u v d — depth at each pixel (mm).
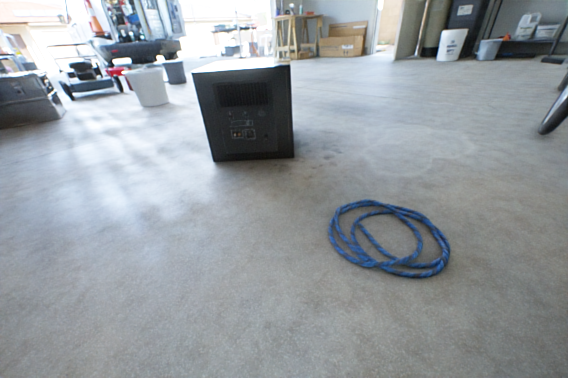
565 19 2949
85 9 4755
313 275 534
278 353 407
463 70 2613
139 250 637
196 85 887
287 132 980
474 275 506
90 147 1345
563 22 2969
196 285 533
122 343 439
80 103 2519
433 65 3075
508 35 3230
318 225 671
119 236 690
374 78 2573
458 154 972
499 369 368
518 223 625
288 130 975
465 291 478
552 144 989
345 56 4811
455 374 366
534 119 1240
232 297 502
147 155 1189
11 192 960
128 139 1417
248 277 541
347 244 598
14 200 904
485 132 1141
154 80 2071
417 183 815
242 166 1014
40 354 432
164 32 6171
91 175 1041
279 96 902
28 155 1305
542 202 688
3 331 474
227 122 958
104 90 3209
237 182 904
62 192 931
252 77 867
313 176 902
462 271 516
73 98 2653
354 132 1260
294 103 1881
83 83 2672
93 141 1430
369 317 448
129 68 2892
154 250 633
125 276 567
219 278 544
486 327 419
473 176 827
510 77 2144
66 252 649
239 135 976
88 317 486
